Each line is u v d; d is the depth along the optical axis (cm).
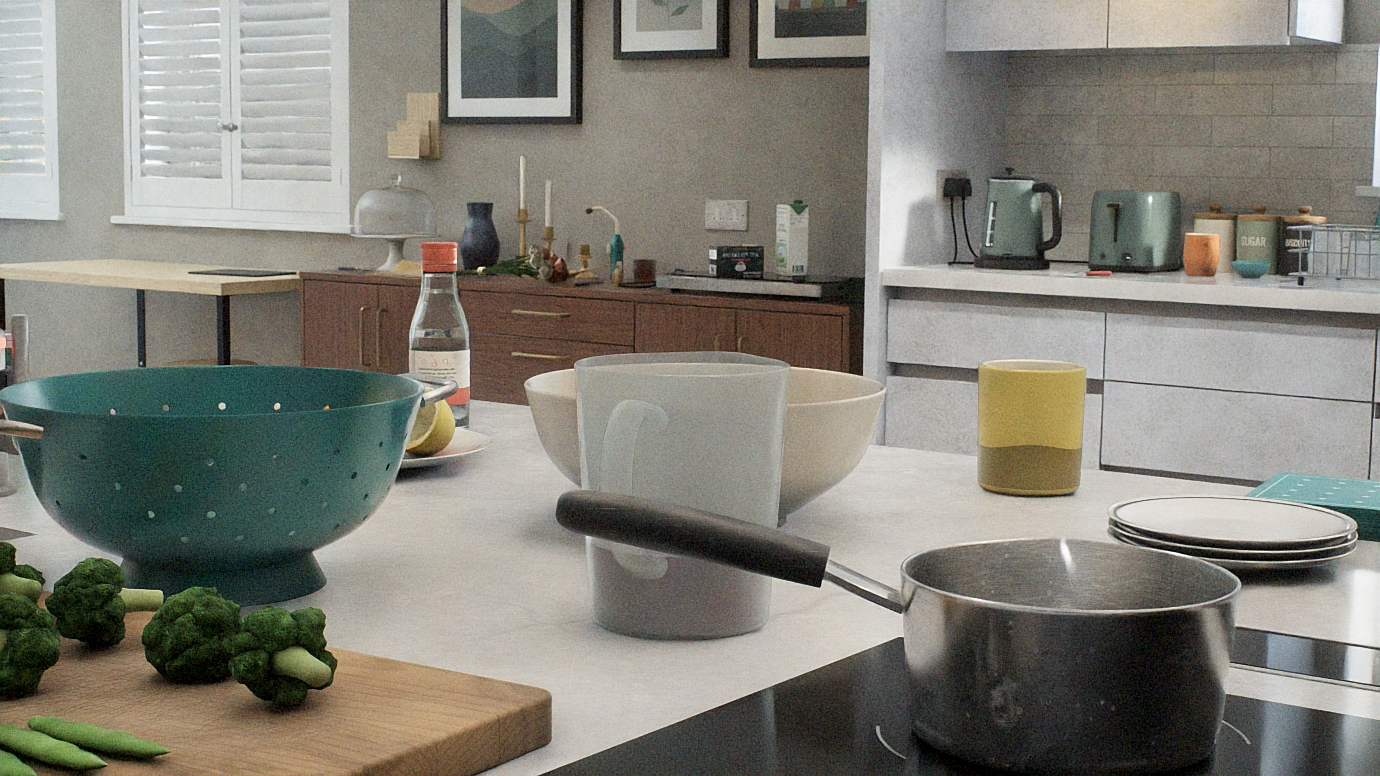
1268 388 408.4
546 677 93.5
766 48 543.7
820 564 82.6
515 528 130.5
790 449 123.5
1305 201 459.5
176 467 100.5
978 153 493.0
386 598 109.5
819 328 490.0
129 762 72.5
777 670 95.3
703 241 565.2
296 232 665.9
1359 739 83.3
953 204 484.3
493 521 132.8
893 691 90.3
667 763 79.2
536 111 595.1
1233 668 96.5
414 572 116.4
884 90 452.8
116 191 721.6
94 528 103.6
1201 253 441.6
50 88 740.8
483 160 612.6
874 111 454.2
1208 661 78.1
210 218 691.8
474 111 610.0
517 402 551.9
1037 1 458.7
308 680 77.5
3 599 80.7
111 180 722.8
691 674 94.3
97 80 722.7
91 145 728.1
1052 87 495.3
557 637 101.2
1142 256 450.5
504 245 610.5
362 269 598.6
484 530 129.6
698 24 556.6
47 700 80.5
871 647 98.4
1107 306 433.4
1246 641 101.7
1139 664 76.2
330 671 78.2
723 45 551.4
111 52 716.4
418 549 123.1
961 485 149.8
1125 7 445.9
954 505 141.1
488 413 187.7
